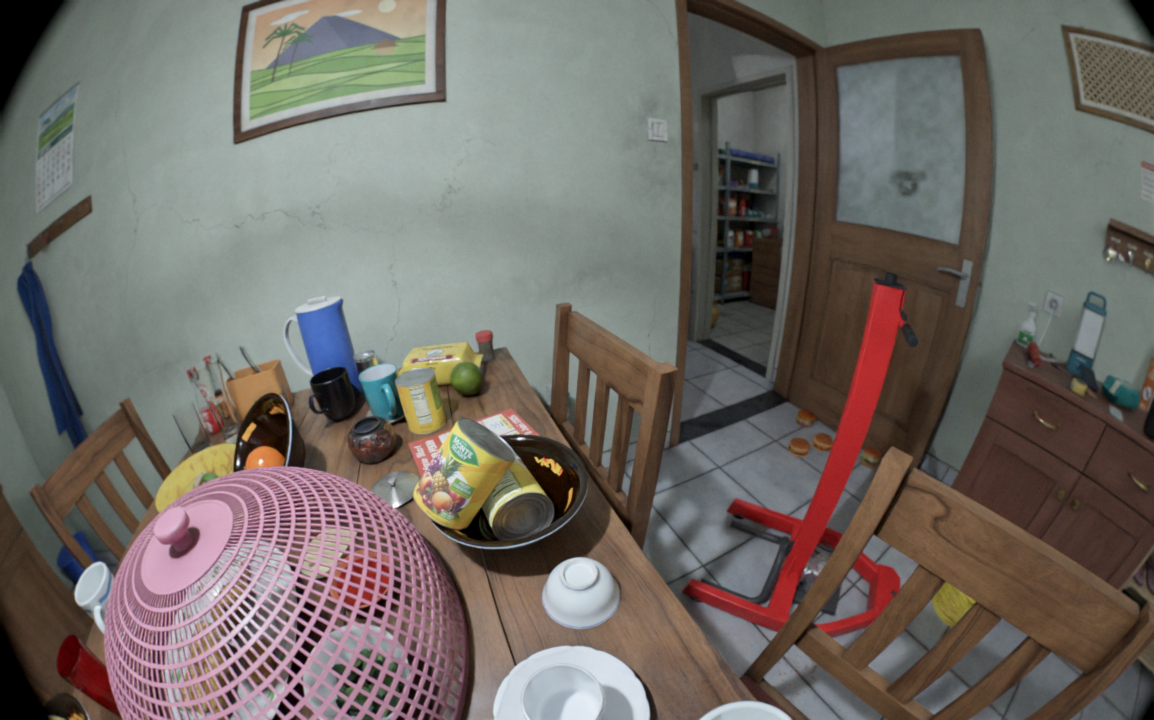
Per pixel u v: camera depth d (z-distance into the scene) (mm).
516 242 1110
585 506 474
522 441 505
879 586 843
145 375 647
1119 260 358
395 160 858
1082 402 451
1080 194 453
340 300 716
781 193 3840
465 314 1130
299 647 150
